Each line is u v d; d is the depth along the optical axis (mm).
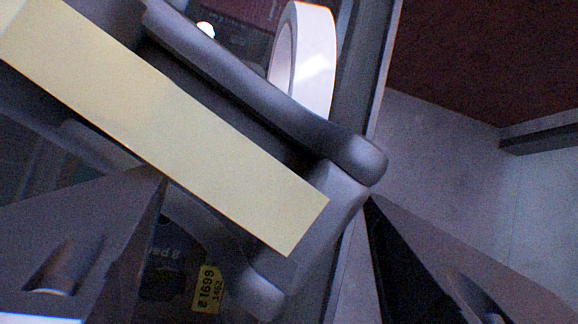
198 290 236
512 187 1415
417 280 83
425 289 80
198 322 233
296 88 164
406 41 1028
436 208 1326
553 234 1432
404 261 90
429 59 1087
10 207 69
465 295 78
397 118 1337
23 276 53
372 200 115
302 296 250
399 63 1155
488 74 1081
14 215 67
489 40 925
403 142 1330
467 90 1209
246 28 267
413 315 82
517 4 779
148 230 92
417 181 1322
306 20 173
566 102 1113
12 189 219
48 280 53
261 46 268
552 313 73
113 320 68
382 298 98
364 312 1213
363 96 281
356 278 1223
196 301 235
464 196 1359
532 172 1447
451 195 1347
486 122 1415
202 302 235
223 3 265
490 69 1052
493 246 1360
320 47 168
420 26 945
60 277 54
